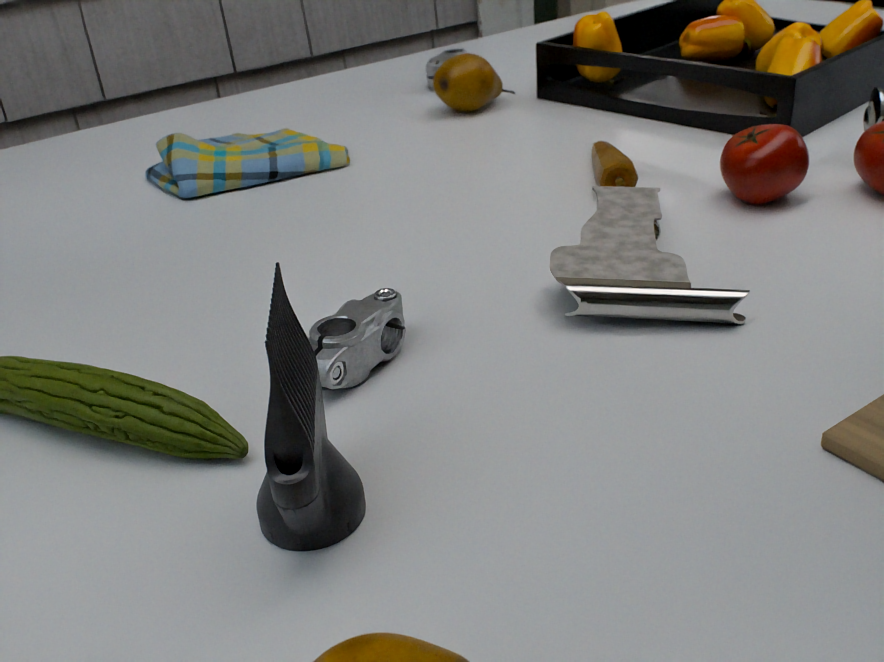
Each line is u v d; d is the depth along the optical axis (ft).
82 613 1.238
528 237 2.221
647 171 2.551
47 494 1.475
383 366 1.740
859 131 2.703
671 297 1.751
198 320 1.969
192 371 1.781
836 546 1.239
